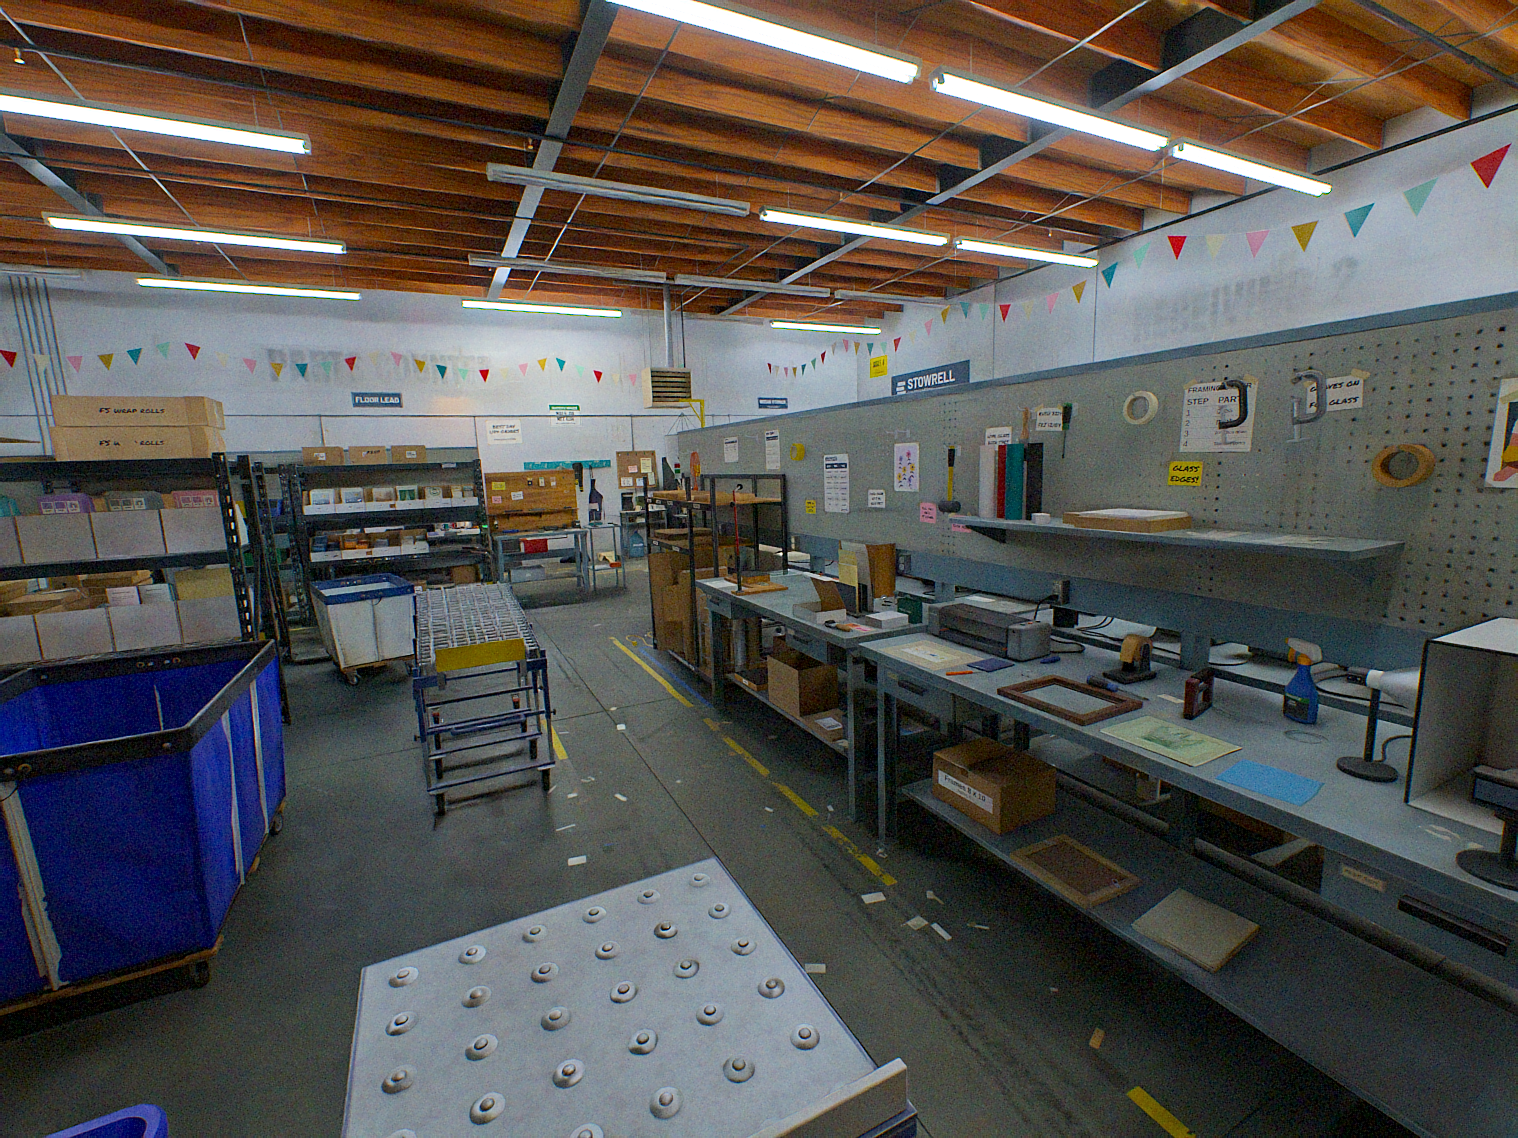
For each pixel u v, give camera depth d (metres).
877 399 3.722
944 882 2.635
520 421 11.579
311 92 5.148
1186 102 5.967
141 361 9.277
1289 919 2.009
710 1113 0.912
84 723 2.864
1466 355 1.628
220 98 4.919
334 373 10.292
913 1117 0.894
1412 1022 1.639
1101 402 2.508
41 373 8.848
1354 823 1.354
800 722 3.681
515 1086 0.963
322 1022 2.064
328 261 8.786
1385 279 6.558
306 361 10.115
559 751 3.985
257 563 4.306
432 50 4.451
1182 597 2.309
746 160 6.768
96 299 8.995
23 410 8.817
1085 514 2.334
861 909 2.495
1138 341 8.843
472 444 11.286
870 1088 0.863
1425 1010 1.672
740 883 2.674
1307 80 5.675
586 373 11.972
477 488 8.759
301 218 7.636
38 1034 2.056
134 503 3.752
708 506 4.586
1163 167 6.684
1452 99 5.749
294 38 4.593
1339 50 4.922
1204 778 1.559
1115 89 5.322
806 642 3.158
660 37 4.510
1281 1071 1.792
